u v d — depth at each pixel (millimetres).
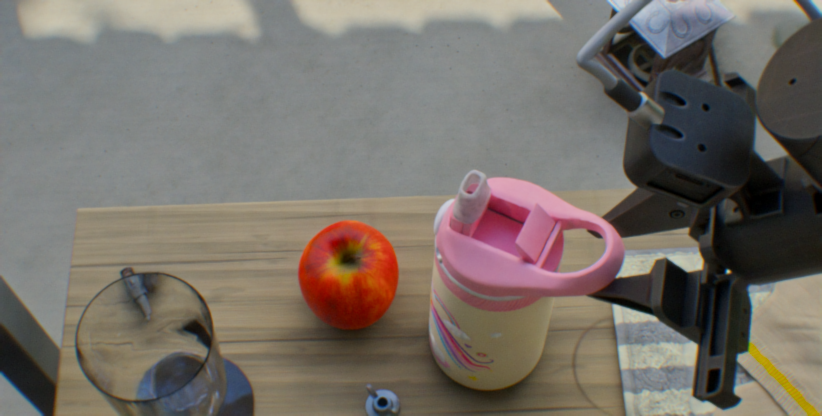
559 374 704
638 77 1830
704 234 521
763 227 474
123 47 1896
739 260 488
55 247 1703
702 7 1675
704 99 450
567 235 754
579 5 1931
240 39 1901
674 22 1659
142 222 762
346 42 1894
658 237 752
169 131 1808
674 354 704
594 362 708
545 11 1925
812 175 421
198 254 749
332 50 1886
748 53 1878
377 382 703
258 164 1775
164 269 744
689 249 742
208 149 1790
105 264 746
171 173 1768
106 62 1881
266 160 1778
